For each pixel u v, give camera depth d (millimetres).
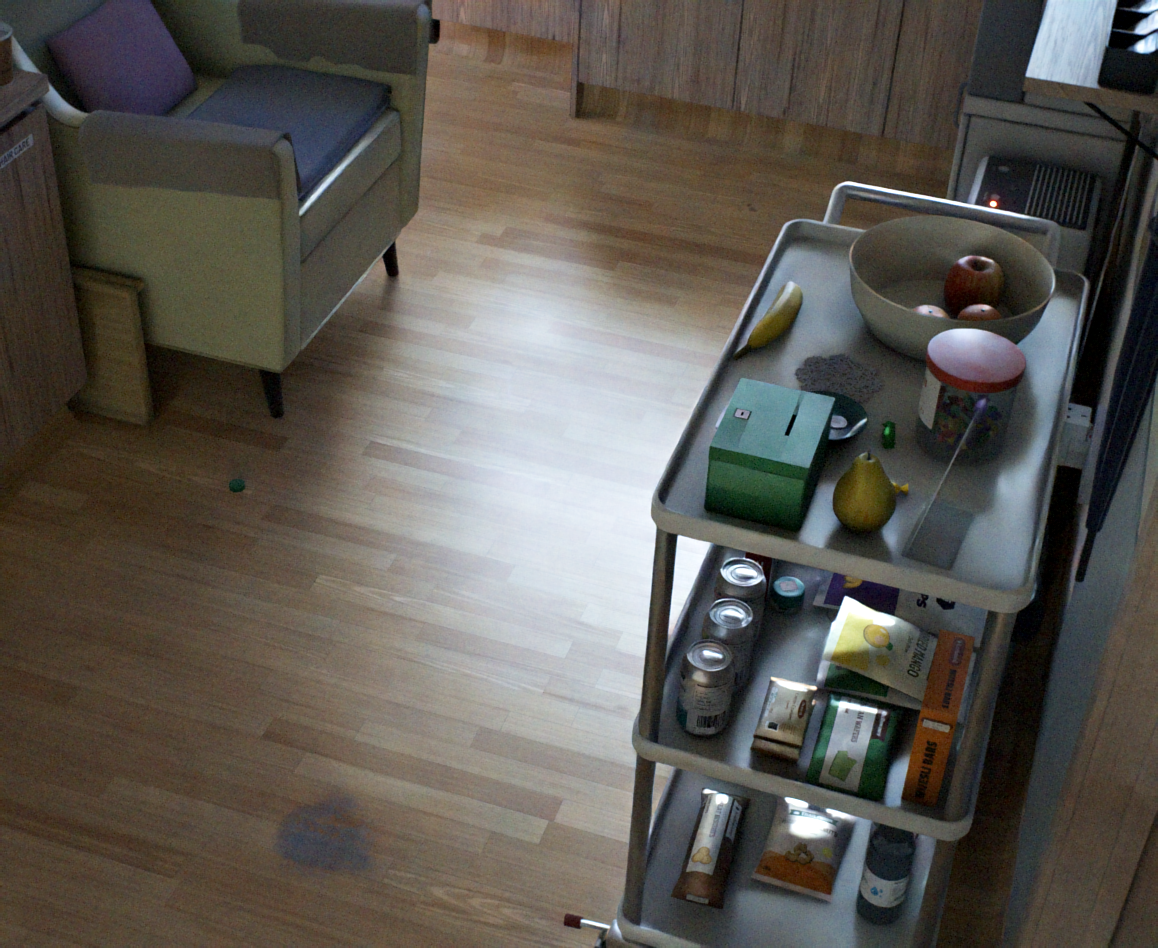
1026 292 2252
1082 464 2676
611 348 3740
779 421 1917
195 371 3609
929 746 2021
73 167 3229
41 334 3179
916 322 2116
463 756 2786
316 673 2922
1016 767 2810
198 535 3193
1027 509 1957
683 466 1994
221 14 3665
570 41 4713
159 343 3424
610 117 4614
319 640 2986
